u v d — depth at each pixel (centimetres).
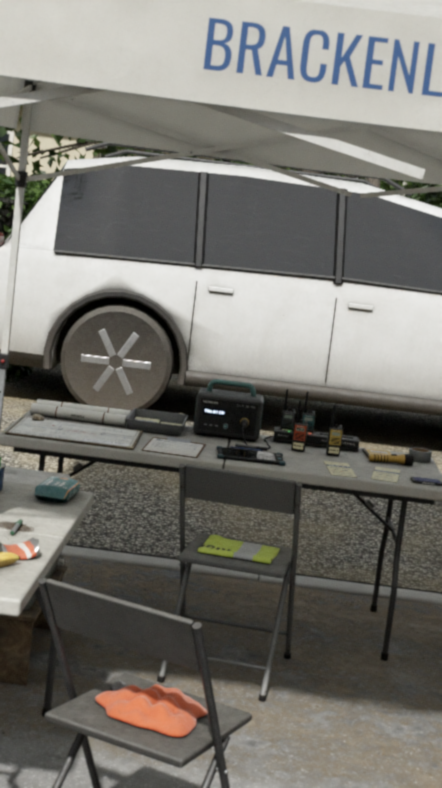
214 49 266.7
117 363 824.0
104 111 568.8
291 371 822.9
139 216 819.3
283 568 470.4
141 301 815.9
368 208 821.5
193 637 291.9
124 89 268.0
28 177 572.9
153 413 580.0
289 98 267.5
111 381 825.8
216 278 816.4
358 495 544.0
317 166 571.8
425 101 265.6
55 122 575.1
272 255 818.1
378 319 817.7
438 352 819.4
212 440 551.8
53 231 820.1
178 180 821.2
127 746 305.6
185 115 570.5
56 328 819.1
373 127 564.1
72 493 415.1
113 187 821.0
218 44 264.3
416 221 822.2
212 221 819.4
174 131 571.8
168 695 326.1
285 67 266.6
